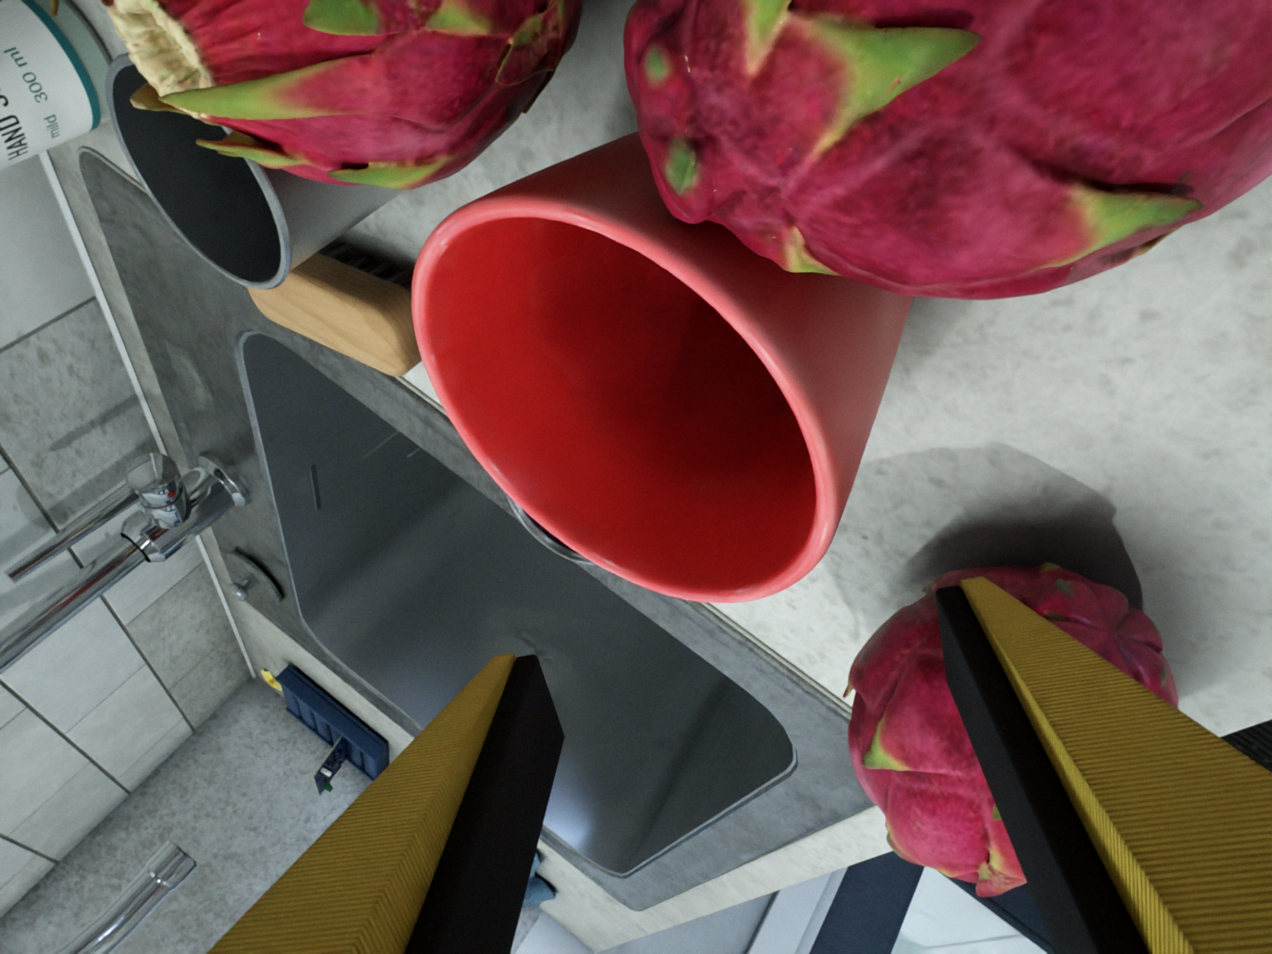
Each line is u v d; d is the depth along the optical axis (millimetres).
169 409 633
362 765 1057
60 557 692
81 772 936
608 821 838
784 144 111
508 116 188
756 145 114
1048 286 130
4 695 738
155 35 156
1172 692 215
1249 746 1457
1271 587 227
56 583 708
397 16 146
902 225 114
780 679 391
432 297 191
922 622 241
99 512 565
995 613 59
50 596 582
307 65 152
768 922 1367
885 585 314
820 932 1417
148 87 165
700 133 119
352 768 1164
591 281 236
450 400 213
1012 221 109
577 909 996
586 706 892
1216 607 240
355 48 151
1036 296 211
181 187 272
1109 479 233
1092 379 217
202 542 858
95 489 680
